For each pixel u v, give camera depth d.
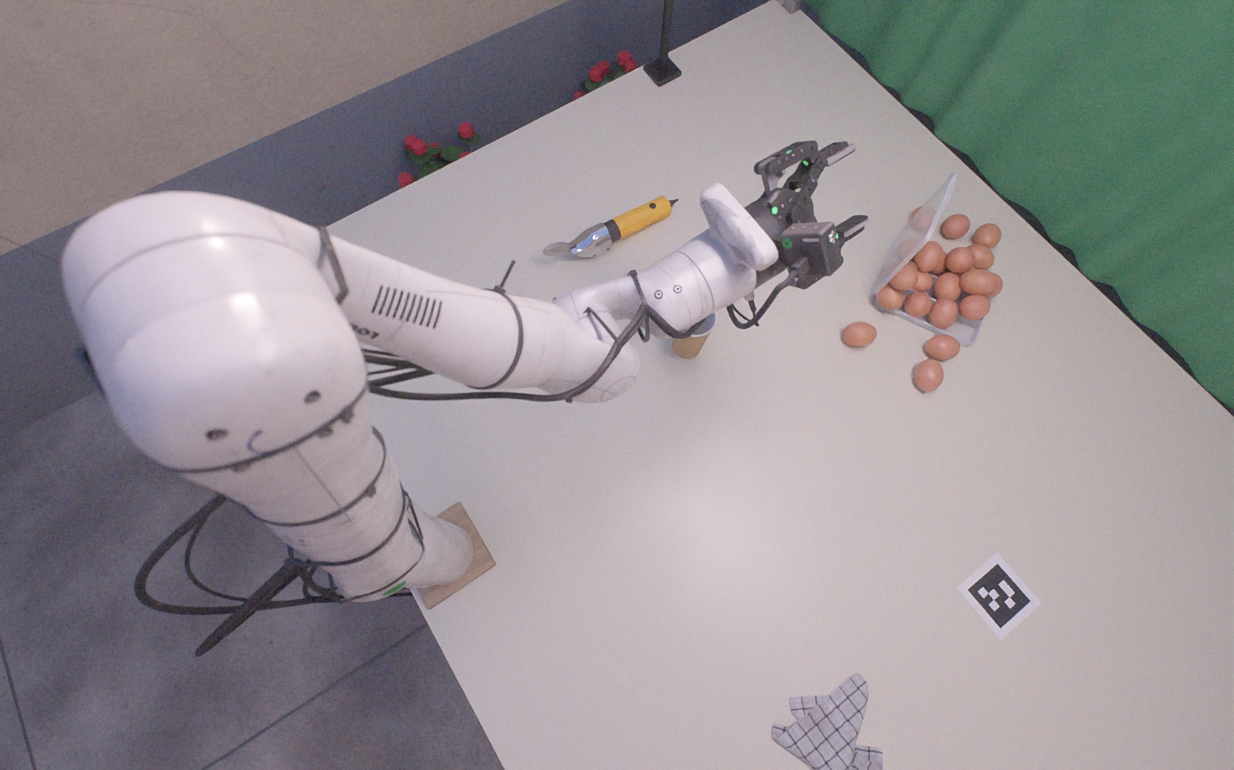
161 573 1.588
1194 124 0.828
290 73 1.319
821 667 0.849
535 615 0.868
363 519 0.390
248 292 0.218
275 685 1.499
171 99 1.226
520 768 0.802
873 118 1.194
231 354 0.204
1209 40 0.779
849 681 0.839
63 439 1.710
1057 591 0.888
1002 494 0.937
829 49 1.257
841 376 1.002
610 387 0.503
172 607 0.432
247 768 1.437
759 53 1.251
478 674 0.841
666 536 0.909
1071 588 0.890
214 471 0.236
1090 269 1.060
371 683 1.503
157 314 0.205
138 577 0.374
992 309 1.049
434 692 1.498
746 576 0.890
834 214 1.114
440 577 0.777
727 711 0.829
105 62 1.111
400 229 1.092
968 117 1.108
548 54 1.680
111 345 0.207
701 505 0.926
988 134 1.106
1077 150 0.988
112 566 1.593
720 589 0.884
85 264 0.216
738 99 1.207
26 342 1.498
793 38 1.266
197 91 1.242
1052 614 0.877
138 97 1.189
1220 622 0.876
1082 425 0.977
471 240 1.086
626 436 0.962
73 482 1.668
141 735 1.459
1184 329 0.996
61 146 1.184
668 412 0.977
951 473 0.948
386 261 0.323
